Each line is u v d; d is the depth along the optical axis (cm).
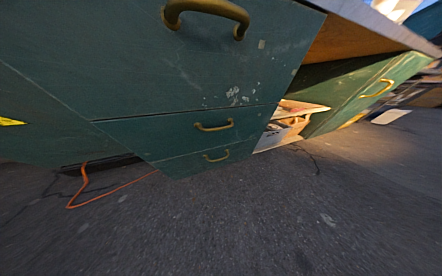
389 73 38.3
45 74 9.9
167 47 11.5
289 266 26.8
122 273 25.8
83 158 45.5
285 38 15.4
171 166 31.8
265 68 18.0
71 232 32.7
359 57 41.2
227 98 19.9
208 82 16.2
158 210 38.4
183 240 31.1
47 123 31.6
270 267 26.6
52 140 35.7
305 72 60.3
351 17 16.4
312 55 39.6
